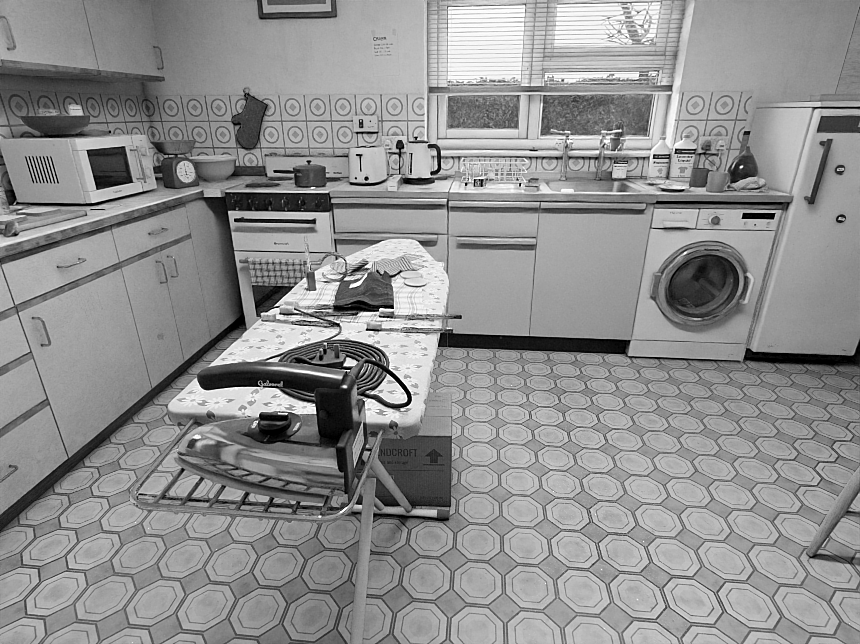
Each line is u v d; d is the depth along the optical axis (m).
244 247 2.695
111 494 1.804
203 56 2.904
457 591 1.434
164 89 2.997
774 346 2.611
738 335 2.661
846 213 2.327
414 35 2.756
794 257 2.427
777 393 2.430
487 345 2.891
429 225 2.574
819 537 1.498
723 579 1.468
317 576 1.482
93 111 2.624
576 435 2.122
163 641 1.302
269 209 2.606
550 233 2.529
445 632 1.321
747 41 2.616
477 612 1.374
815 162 2.258
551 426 2.183
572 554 1.552
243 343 0.907
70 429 1.832
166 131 3.086
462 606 1.391
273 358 0.852
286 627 1.336
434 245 2.612
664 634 1.314
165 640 1.304
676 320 2.619
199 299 2.650
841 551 1.559
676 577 1.474
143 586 1.453
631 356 2.802
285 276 2.664
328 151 3.037
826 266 2.429
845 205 2.315
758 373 2.616
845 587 1.441
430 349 0.882
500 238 2.549
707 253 2.469
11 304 1.583
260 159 3.096
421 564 1.520
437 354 2.834
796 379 2.556
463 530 1.643
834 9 2.528
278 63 2.879
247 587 1.449
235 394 0.743
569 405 2.338
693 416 2.250
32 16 1.908
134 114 2.932
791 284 2.478
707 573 1.487
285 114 2.979
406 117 2.919
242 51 2.873
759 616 1.360
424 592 1.431
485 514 1.708
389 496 1.728
